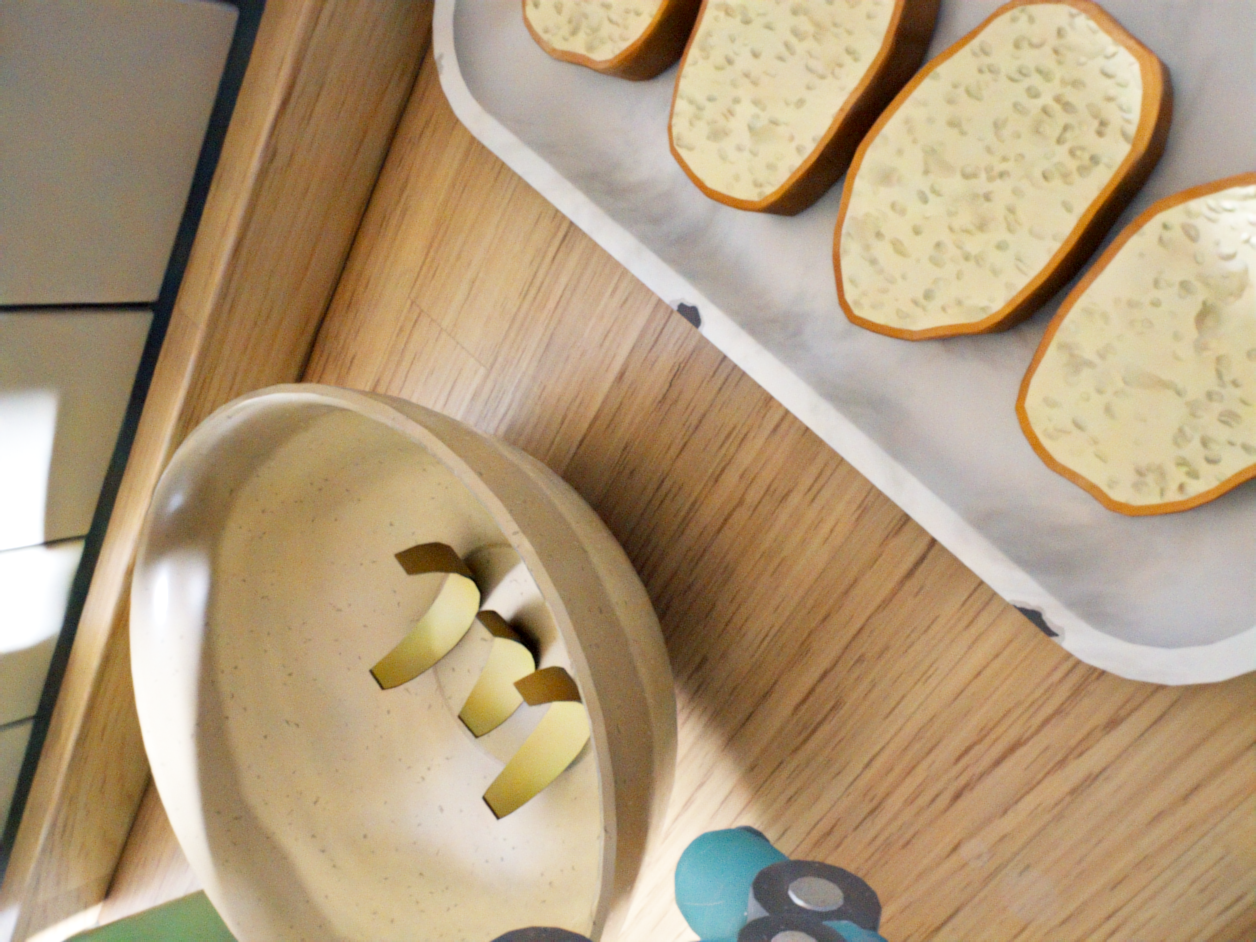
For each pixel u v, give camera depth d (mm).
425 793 383
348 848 376
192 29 316
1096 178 225
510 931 147
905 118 245
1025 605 256
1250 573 236
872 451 271
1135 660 243
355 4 322
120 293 359
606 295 329
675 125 278
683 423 321
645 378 326
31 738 500
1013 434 263
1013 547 258
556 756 356
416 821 381
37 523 401
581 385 340
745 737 327
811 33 255
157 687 361
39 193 316
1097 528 256
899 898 306
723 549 320
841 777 310
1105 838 269
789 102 261
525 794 350
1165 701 256
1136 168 223
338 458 346
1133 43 216
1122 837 267
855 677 302
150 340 396
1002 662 277
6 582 410
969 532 260
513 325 352
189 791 364
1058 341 233
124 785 518
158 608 356
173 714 365
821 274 285
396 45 343
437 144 358
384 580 382
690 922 190
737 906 180
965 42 235
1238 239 211
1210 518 241
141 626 354
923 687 291
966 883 293
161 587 354
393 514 368
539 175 316
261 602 376
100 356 370
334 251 383
